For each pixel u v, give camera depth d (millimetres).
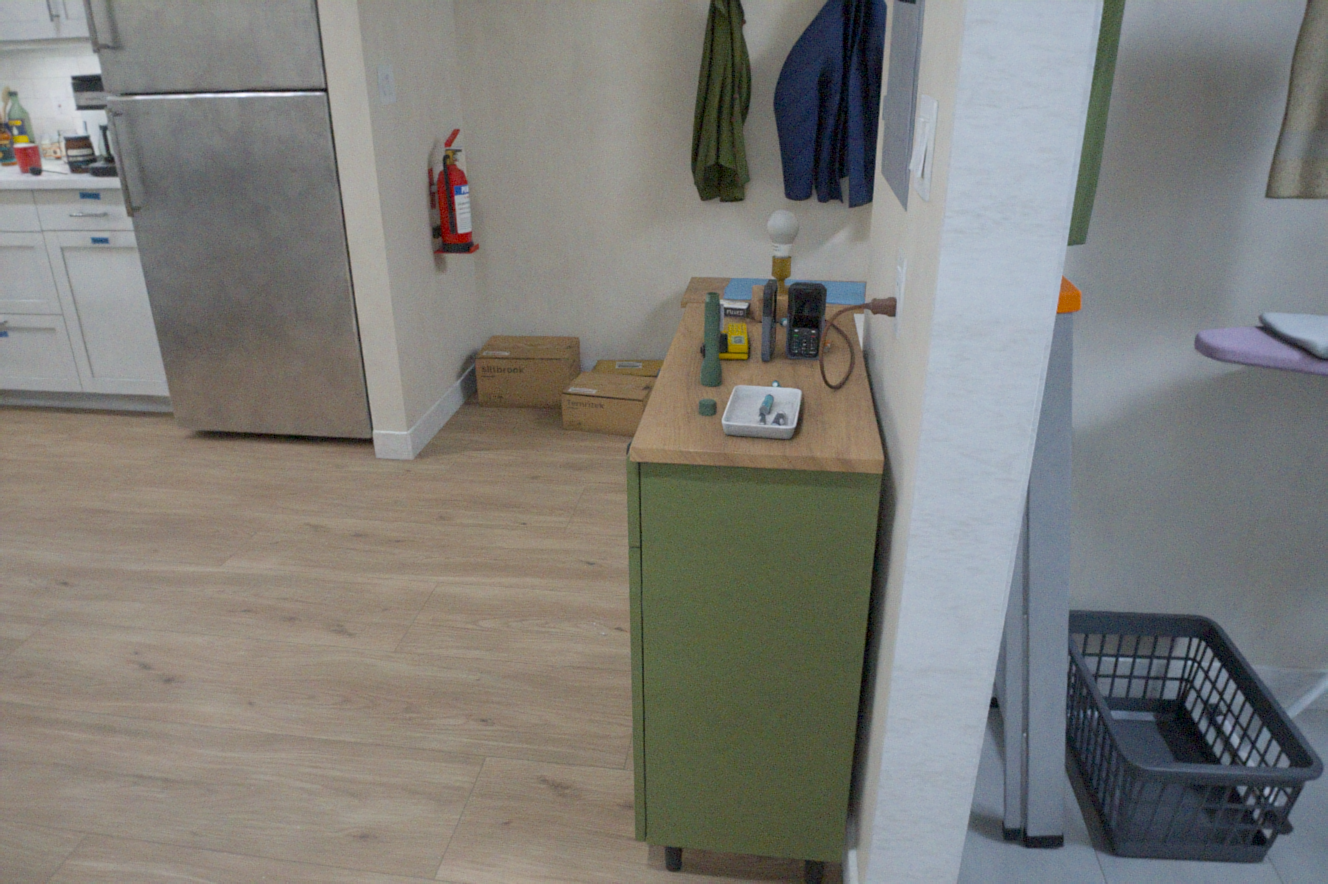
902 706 1212
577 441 3292
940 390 1036
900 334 1284
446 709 1983
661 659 1379
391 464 3128
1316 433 1718
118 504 2870
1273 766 1573
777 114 3212
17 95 3593
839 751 1402
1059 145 919
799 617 1317
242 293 3071
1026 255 966
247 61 2763
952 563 1119
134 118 2881
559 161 3516
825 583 1289
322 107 2788
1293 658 1911
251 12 2704
